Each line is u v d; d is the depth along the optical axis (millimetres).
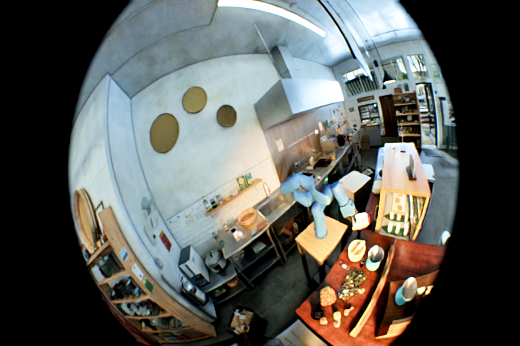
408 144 535
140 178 1027
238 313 801
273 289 1374
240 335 213
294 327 415
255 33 1371
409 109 1390
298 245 970
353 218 608
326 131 3202
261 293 1362
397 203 466
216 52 1472
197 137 1598
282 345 277
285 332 395
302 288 1217
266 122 1951
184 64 1284
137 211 749
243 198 2000
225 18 845
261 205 2115
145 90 1012
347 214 625
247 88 1958
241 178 1841
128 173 747
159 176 1302
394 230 466
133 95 866
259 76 2064
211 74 1607
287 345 286
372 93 2698
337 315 255
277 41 1752
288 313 935
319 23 1212
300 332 360
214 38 1133
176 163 1447
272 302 1169
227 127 1827
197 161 1616
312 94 1602
